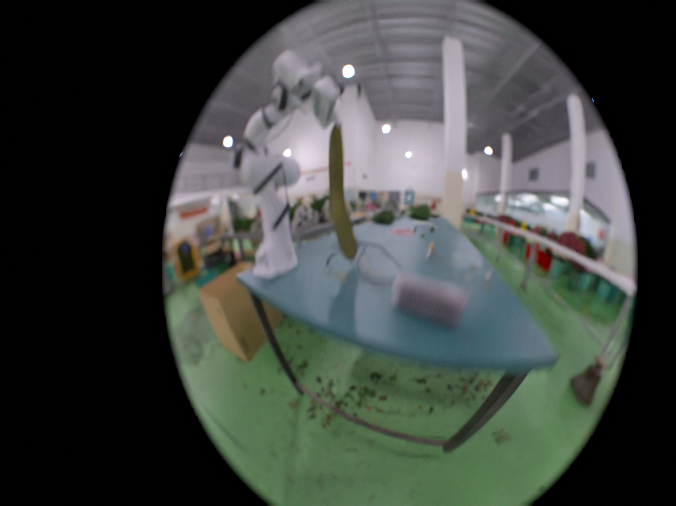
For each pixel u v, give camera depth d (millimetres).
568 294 1758
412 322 283
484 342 229
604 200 2901
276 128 6586
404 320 287
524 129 6750
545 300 1671
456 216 4491
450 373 928
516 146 9311
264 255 392
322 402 594
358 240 812
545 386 630
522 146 8942
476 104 6503
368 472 391
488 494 231
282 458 313
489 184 14116
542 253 3184
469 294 377
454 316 263
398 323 279
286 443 391
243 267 1052
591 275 1630
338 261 552
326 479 314
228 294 595
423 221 2013
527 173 10512
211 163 4931
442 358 209
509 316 286
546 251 2885
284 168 373
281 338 1032
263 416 451
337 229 436
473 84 4961
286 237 446
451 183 4166
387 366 987
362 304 326
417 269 516
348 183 8036
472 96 5927
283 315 1294
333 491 273
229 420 290
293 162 407
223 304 542
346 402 712
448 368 212
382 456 470
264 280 373
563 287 2024
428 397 780
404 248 743
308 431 499
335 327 254
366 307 317
